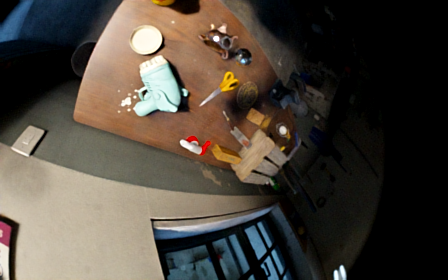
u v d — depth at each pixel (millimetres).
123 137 504
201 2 230
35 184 174
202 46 346
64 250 133
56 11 331
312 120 1431
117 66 331
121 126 473
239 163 745
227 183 708
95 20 601
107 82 354
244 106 552
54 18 377
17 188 129
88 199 251
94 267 145
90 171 307
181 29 295
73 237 166
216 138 642
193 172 599
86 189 265
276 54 1134
